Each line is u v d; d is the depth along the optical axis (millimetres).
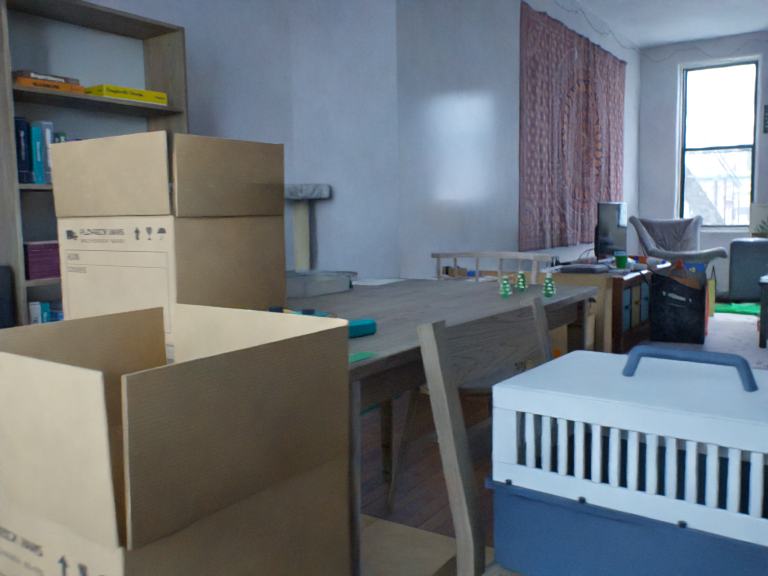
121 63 3092
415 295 2004
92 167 1371
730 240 7505
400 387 1285
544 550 1001
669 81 7692
